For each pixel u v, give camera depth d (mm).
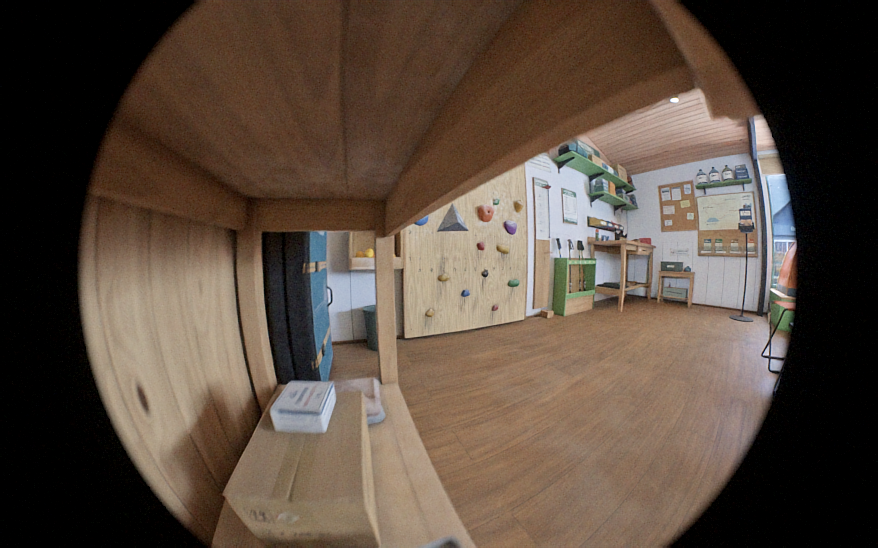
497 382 1039
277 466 193
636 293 3008
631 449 464
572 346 1405
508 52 112
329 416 314
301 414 269
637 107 60
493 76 131
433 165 256
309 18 93
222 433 323
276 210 552
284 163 342
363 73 166
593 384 905
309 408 279
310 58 134
